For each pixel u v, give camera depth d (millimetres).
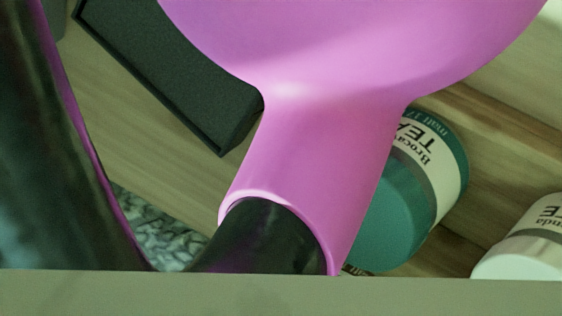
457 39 312
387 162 396
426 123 416
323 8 300
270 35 310
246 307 68
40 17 242
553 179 410
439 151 411
